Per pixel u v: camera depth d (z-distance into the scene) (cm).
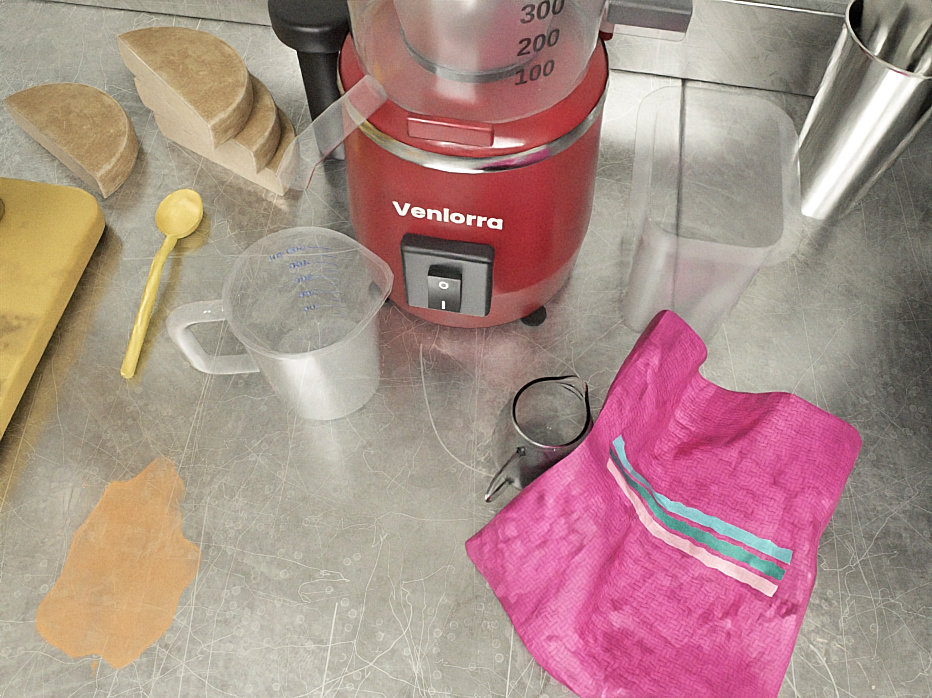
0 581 49.3
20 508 51.7
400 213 46.5
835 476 48.7
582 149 46.0
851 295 60.8
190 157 67.1
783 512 48.2
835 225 64.2
